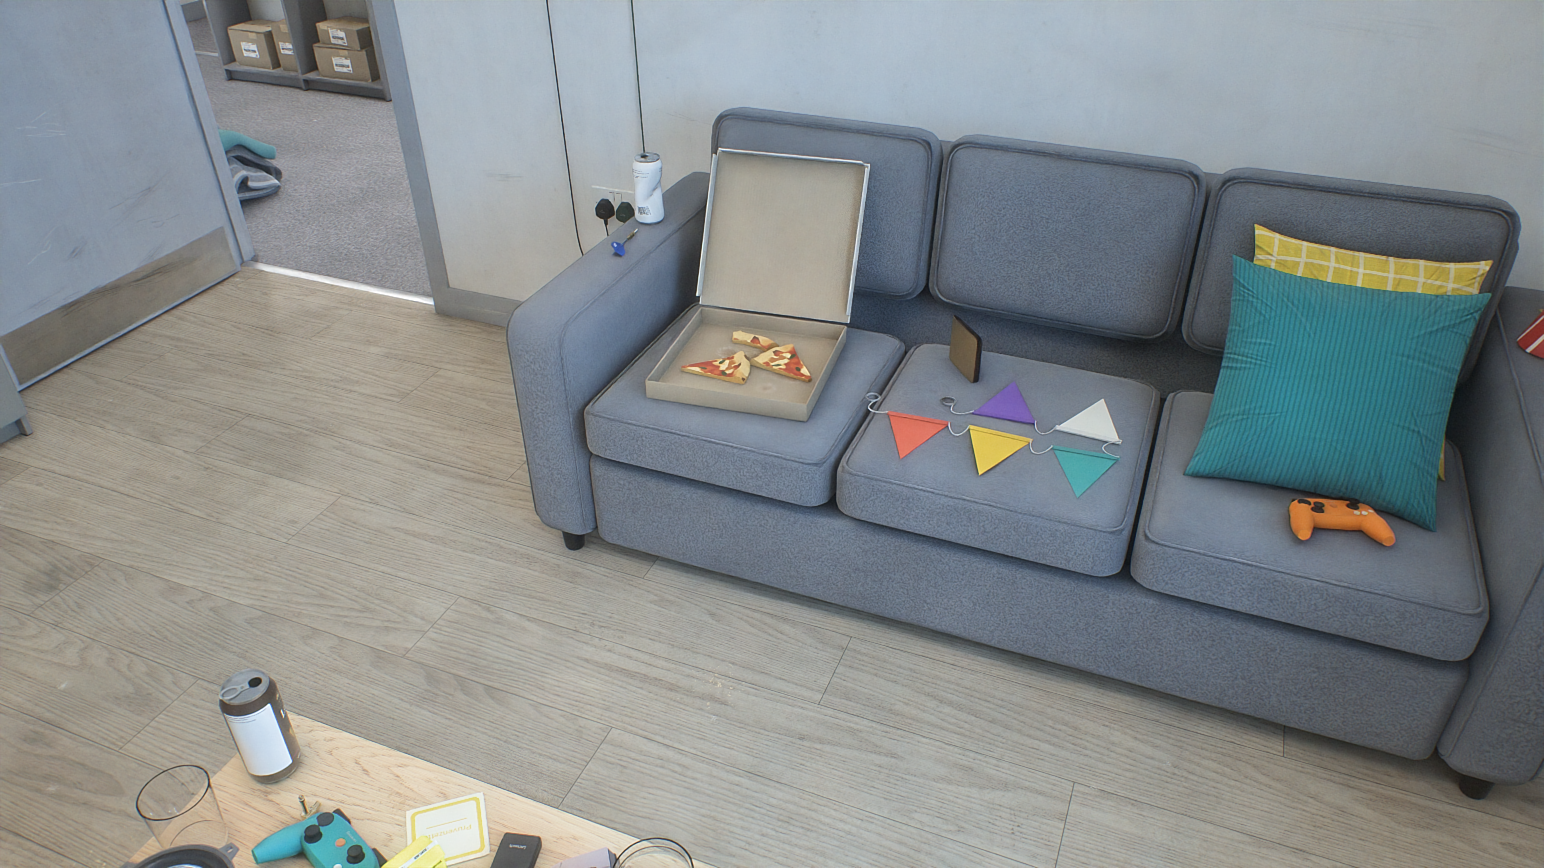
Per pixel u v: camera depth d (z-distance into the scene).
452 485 2.661
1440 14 2.019
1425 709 1.785
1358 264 1.927
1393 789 1.897
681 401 2.113
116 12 3.074
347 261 3.722
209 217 3.500
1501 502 1.744
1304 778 1.918
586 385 2.175
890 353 2.316
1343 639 1.787
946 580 2.035
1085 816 1.860
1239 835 1.825
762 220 2.321
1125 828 1.839
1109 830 1.836
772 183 2.310
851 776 1.934
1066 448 1.972
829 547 2.103
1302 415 1.784
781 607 2.293
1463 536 1.781
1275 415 1.803
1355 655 1.783
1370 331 1.759
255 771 1.372
